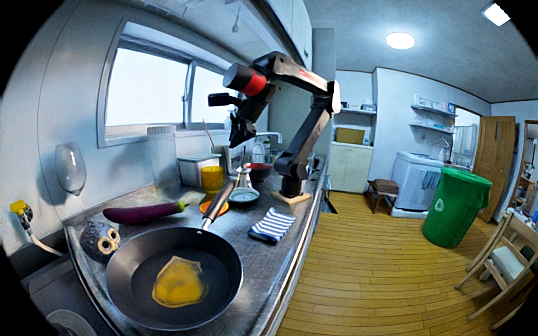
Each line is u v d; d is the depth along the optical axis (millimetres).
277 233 302
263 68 281
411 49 1013
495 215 944
